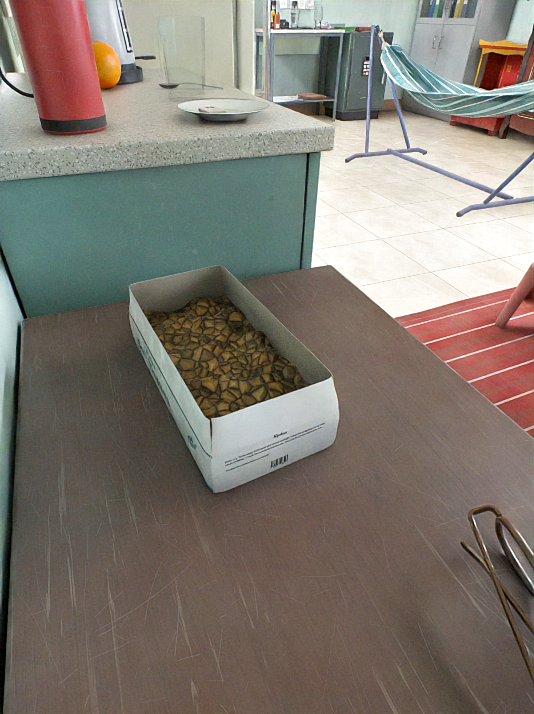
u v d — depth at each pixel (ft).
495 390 4.501
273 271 2.258
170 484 1.156
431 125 15.391
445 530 1.059
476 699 0.798
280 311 1.833
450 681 0.819
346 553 1.012
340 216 8.385
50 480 1.164
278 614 0.908
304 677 0.822
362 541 1.035
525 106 7.736
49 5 1.486
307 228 2.195
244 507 1.104
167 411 1.368
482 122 14.201
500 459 1.230
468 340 5.191
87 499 1.119
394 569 0.983
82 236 1.816
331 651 0.856
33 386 1.455
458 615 0.909
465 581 0.964
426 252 7.139
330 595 0.938
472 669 0.834
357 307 1.863
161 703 0.789
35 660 0.840
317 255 7.020
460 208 8.782
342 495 1.134
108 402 1.398
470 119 14.593
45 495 1.127
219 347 1.434
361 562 0.995
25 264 1.797
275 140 1.843
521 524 1.073
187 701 0.792
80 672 0.826
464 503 1.118
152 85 2.928
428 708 0.787
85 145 1.607
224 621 0.897
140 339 1.479
